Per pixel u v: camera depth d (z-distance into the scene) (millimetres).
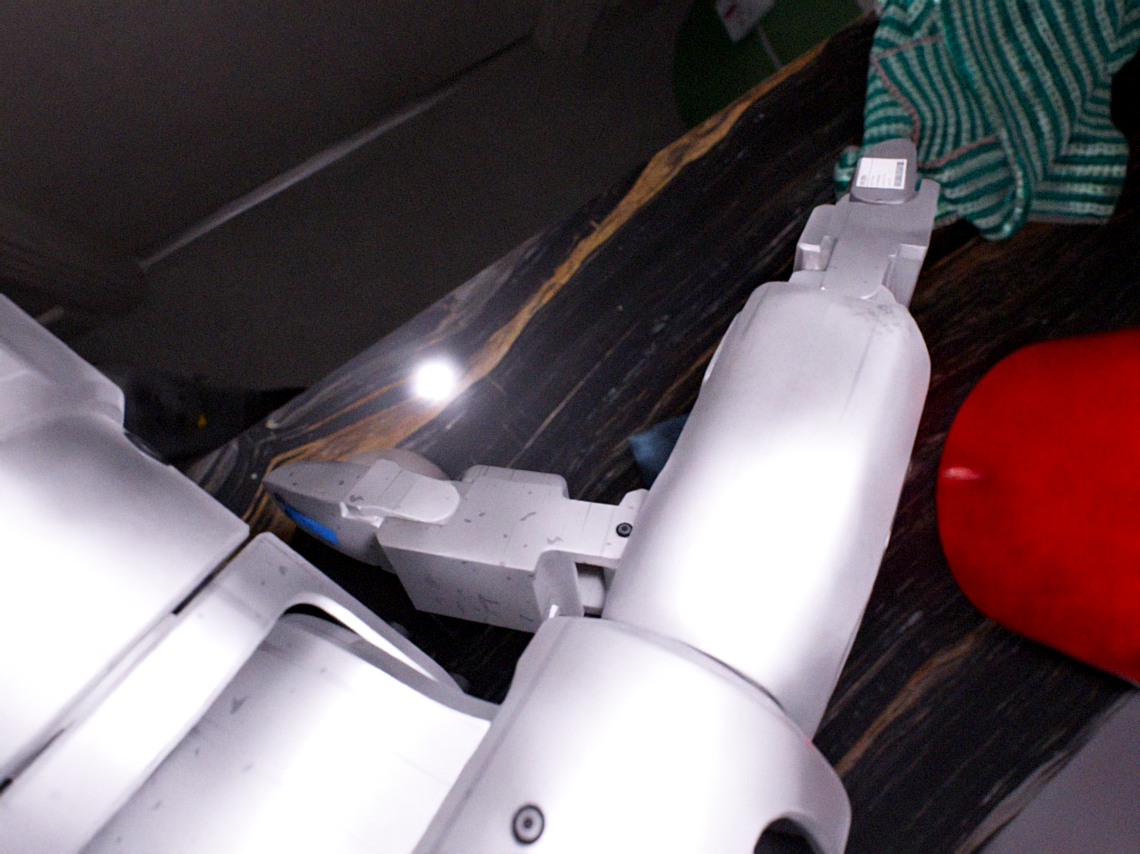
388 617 254
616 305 396
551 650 89
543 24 1183
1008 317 473
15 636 66
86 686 68
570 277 387
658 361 405
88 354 1093
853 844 467
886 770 471
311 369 1184
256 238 1147
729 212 411
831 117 426
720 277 412
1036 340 481
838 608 92
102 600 72
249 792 78
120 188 894
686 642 91
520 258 379
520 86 1248
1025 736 503
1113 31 435
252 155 1029
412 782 82
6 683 65
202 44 733
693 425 107
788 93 417
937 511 459
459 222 1235
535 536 121
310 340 1180
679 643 90
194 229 1119
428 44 1042
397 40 974
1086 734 519
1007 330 474
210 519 90
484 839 71
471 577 124
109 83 702
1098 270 492
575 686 82
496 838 70
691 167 403
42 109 679
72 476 77
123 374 515
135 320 1108
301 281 1170
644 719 77
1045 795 506
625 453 403
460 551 121
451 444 376
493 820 72
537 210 1272
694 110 1270
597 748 75
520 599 125
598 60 1285
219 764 81
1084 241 487
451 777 82
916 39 417
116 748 68
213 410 628
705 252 409
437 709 88
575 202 1290
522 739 79
